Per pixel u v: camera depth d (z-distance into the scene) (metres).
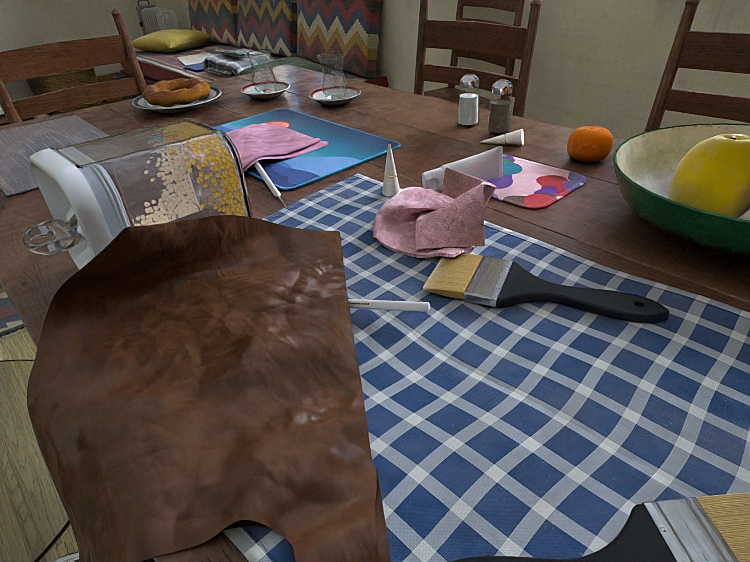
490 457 0.363
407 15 2.470
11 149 0.962
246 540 0.322
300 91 1.226
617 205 0.665
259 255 0.592
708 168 0.576
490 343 0.460
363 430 0.379
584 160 0.770
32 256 0.636
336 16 2.640
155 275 0.525
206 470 0.363
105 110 1.168
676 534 0.301
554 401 0.401
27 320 0.528
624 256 0.567
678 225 0.525
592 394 0.405
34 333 0.510
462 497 0.339
